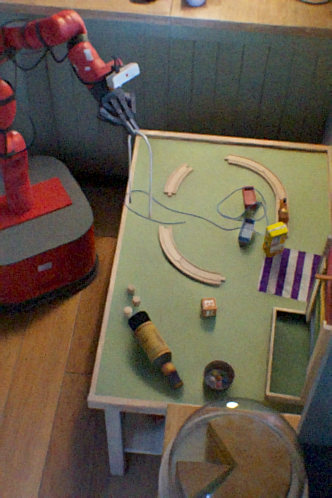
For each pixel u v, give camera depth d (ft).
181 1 7.986
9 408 8.078
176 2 7.970
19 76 8.735
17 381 8.293
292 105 8.686
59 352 8.551
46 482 7.559
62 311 8.919
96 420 8.018
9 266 8.182
